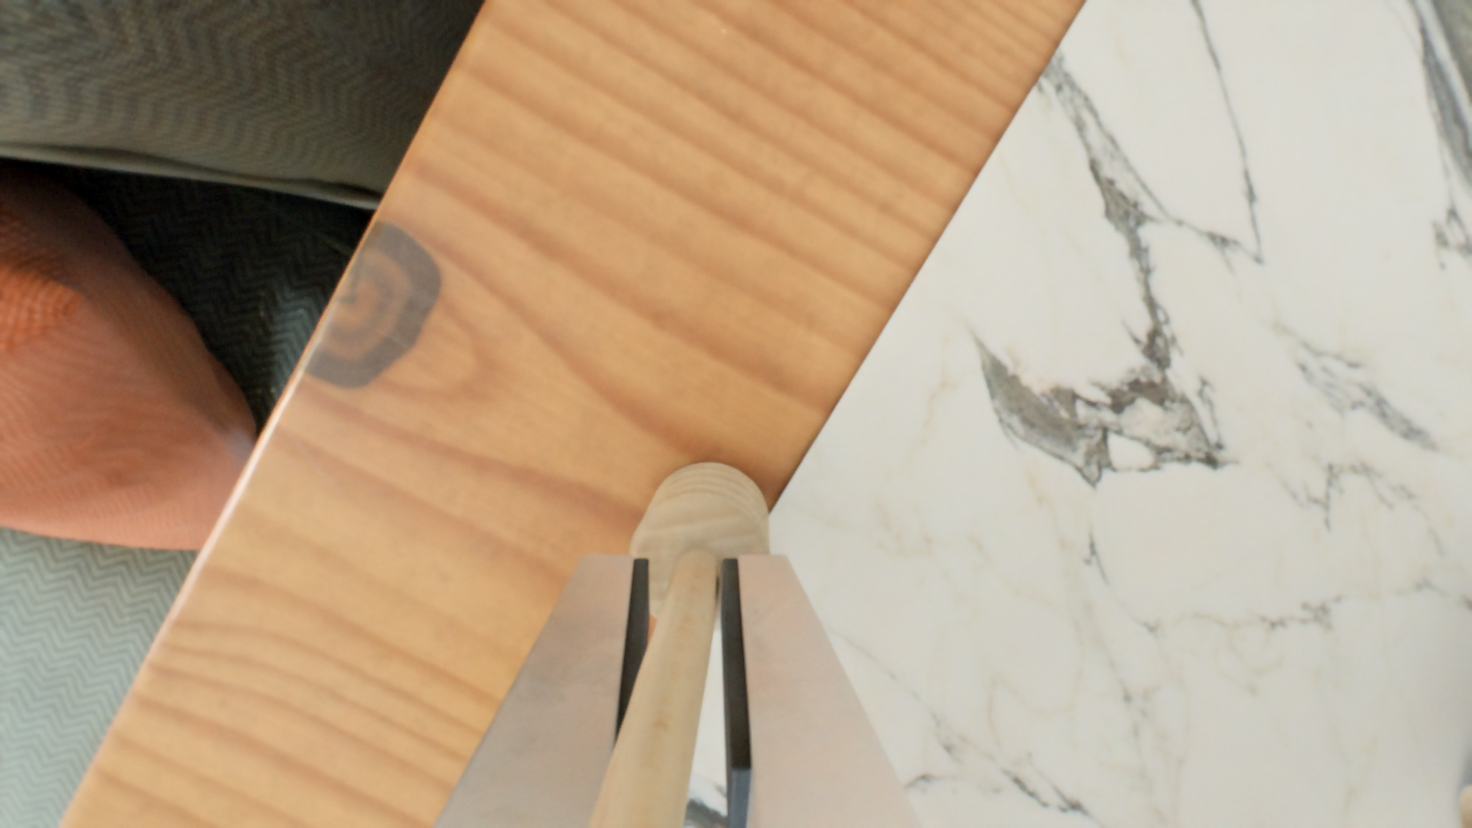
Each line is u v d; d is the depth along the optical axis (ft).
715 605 0.331
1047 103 0.438
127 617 1.648
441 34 0.827
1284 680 0.522
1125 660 0.509
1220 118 0.448
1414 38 0.449
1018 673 0.504
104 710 1.678
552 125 0.422
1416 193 0.466
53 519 1.072
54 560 1.610
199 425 1.024
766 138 0.433
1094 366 0.469
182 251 1.532
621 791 0.195
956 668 0.499
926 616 0.491
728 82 0.426
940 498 0.477
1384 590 0.516
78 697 1.670
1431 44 0.451
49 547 1.606
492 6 0.410
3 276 0.546
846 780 0.257
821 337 0.456
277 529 0.450
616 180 0.430
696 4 0.417
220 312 1.558
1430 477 0.503
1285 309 0.473
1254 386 0.481
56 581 1.617
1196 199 0.456
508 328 0.440
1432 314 0.482
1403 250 0.472
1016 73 0.438
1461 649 0.529
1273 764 0.534
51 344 0.586
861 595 0.484
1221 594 0.506
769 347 0.455
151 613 1.652
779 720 0.276
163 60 0.496
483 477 0.455
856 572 0.481
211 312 1.556
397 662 0.471
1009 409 0.470
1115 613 0.502
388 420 0.444
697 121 0.428
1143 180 0.451
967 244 0.449
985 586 0.490
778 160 0.435
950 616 0.492
